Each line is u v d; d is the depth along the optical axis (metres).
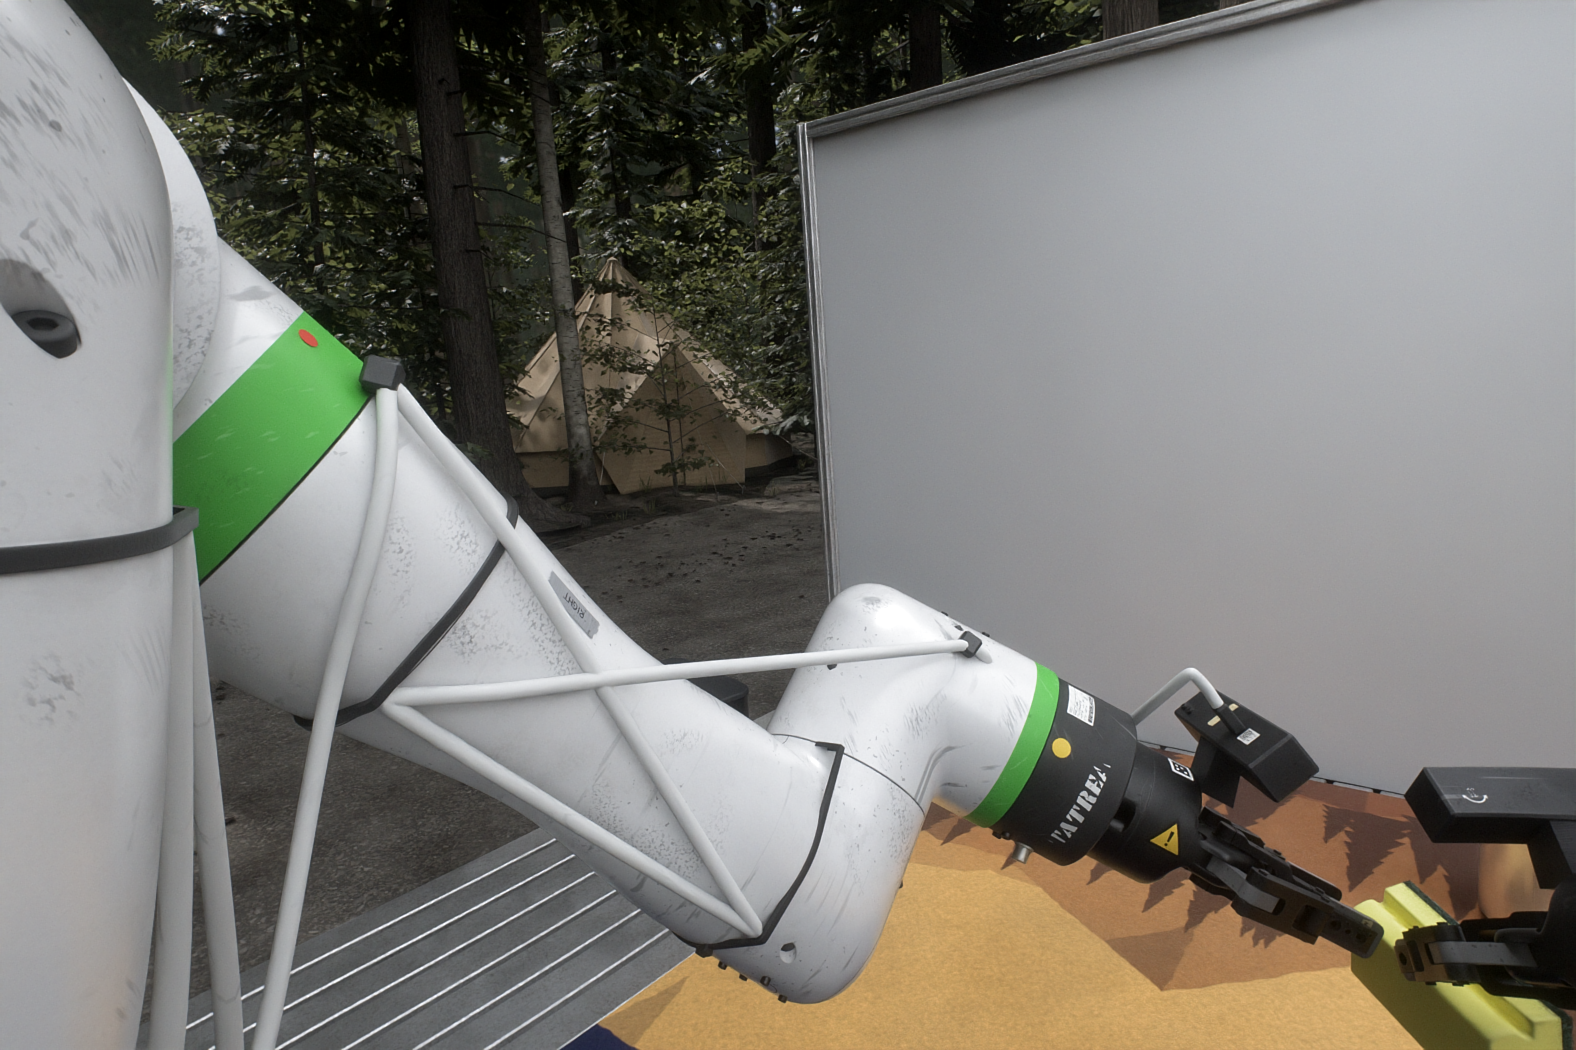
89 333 0.148
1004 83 1.249
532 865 1.079
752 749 0.445
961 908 0.931
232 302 0.300
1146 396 1.218
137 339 0.159
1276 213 1.087
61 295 0.143
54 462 0.144
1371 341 1.048
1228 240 1.125
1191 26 1.095
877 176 1.418
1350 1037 0.726
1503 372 0.976
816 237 1.500
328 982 0.885
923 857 1.032
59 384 0.144
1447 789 0.470
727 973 0.858
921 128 1.358
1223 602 1.201
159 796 0.179
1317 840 1.013
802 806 0.454
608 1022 0.803
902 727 0.508
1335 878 0.940
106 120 0.151
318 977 0.893
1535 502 0.978
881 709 0.508
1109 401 1.249
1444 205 0.984
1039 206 1.266
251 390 0.296
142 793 0.169
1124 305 1.216
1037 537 1.349
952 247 1.358
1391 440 1.052
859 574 1.571
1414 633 1.070
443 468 0.348
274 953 0.295
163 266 0.168
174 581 0.202
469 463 0.372
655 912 0.437
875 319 1.463
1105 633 1.309
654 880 0.398
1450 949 0.458
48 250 0.141
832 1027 0.779
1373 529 1.079
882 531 1.525
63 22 0.150
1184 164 1.142
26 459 0.140
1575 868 0.456
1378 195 1.020
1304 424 1.107
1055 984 0.812
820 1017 0.792
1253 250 1.109
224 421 0.289
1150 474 1.231
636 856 0.389
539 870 1.067
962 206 1.337
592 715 0.385
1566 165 0.923
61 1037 0.160
